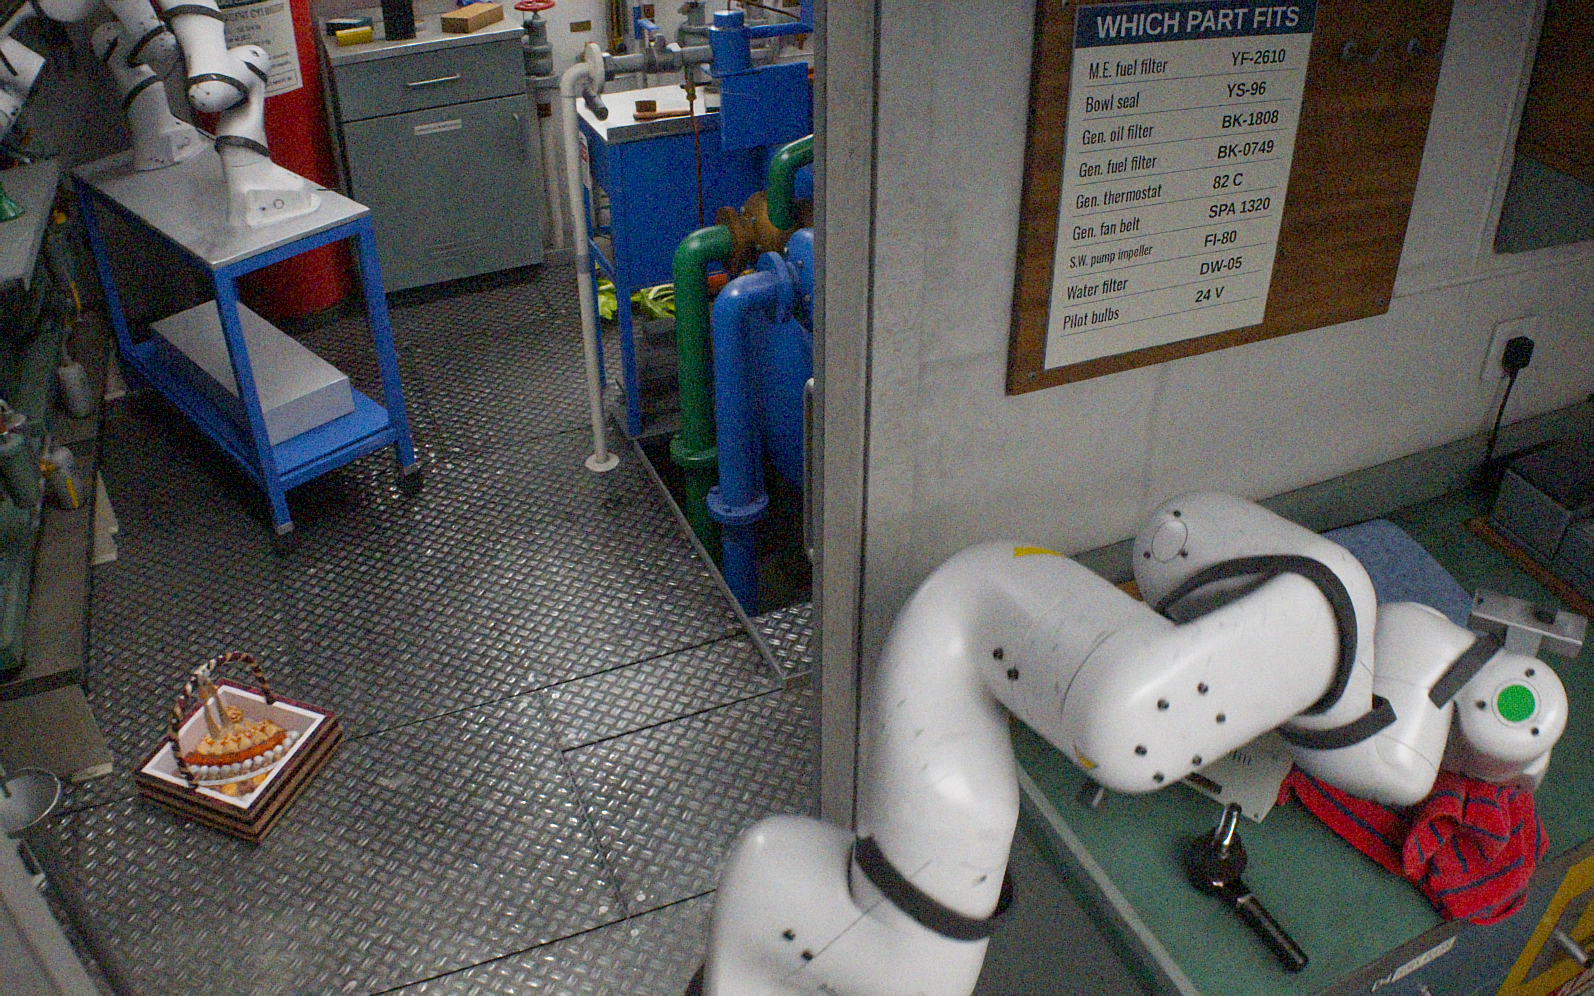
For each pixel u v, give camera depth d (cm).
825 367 125.4
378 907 221.9
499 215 419.4
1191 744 60.0
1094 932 114.1
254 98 271.2
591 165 321.7
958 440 127.1
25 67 262.8
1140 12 106.8
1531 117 134.5
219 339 336.4
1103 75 108.9
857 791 149.0
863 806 68.0
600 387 328.5
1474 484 166.9
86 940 190.6
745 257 286.2
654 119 312.4
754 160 318.6
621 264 318.8
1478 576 149.9
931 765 64.8
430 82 382.2
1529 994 141.7
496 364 389.0
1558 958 139.0
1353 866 113.8
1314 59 117.5
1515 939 122.3
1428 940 107.8
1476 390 160.0
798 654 279.4
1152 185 117.6
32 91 267.7
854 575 131.5
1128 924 107.1
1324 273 133.7
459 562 306.7
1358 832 115.0
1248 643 60.1
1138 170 116.0
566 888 226.7
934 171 109.5
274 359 325.9
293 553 309.6
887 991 68.2
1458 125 132.7
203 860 229.2
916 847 65.2
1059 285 119.5
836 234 115.3
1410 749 81.9
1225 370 137.6
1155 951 104.4
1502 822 104.8
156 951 211.4
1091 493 139.1
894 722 65.7
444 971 211.1
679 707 265.8
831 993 70.1
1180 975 102.3
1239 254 126.8
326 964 211.2
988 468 130.8
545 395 372.9
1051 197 113.9
